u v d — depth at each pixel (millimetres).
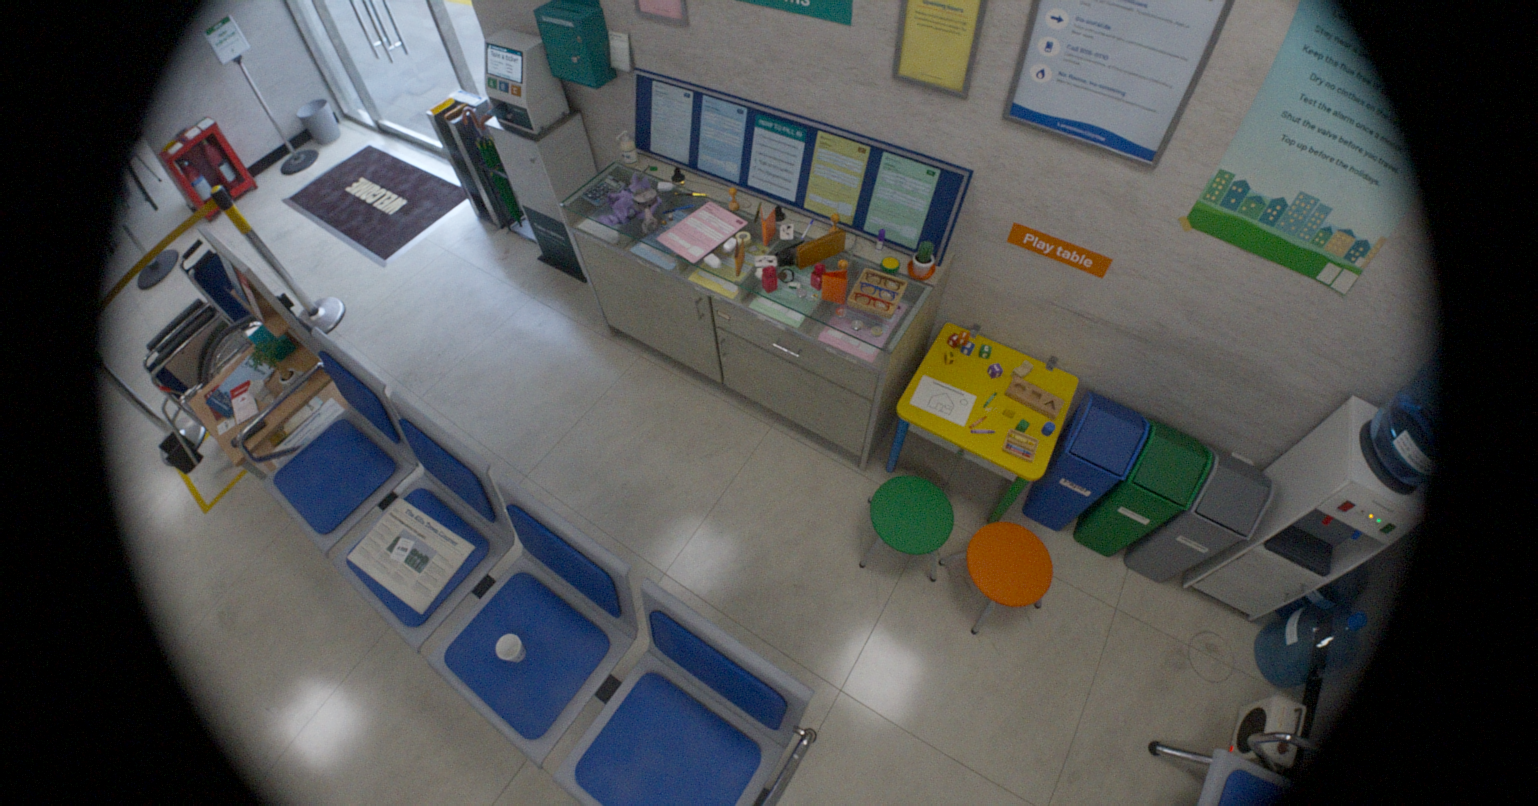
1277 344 1664
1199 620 2105
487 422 2758
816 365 2164
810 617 2194
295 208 3890
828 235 2079
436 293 3297
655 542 2387
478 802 1817
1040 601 2128
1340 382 1605
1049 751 1877
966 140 1818
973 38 1567
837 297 1977
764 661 1373
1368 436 1454
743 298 2157
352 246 3591
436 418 2778
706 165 2416
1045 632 2123
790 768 1364
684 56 2196
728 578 2291
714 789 1500
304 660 2087
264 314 2128
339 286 3371
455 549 1927
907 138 1931
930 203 1999
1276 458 1939
